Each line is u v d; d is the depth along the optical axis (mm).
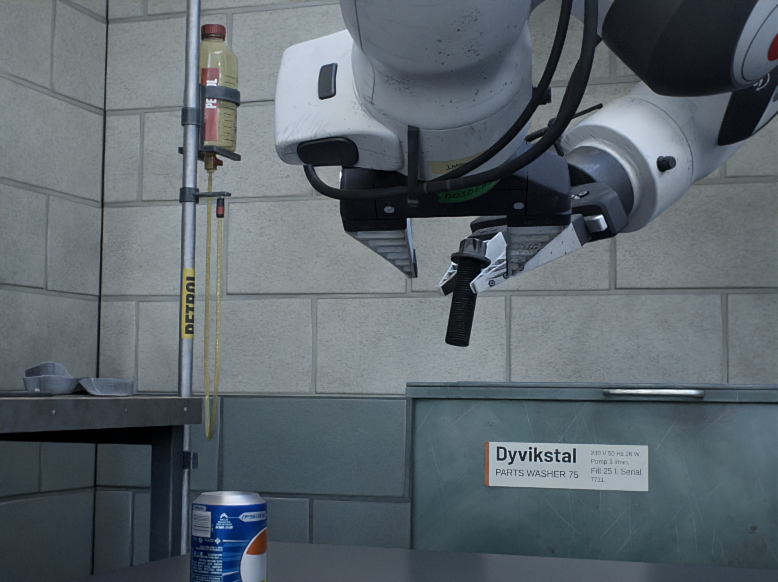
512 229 770
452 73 585
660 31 547
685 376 2682
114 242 3138
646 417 2030
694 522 1995
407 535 2849
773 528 1957
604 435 2048
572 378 2757
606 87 2780
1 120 2779
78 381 2143
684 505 2001
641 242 2731
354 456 2902
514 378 2797
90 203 3112
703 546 1988
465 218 2858
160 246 3097
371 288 2917
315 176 700
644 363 2711
